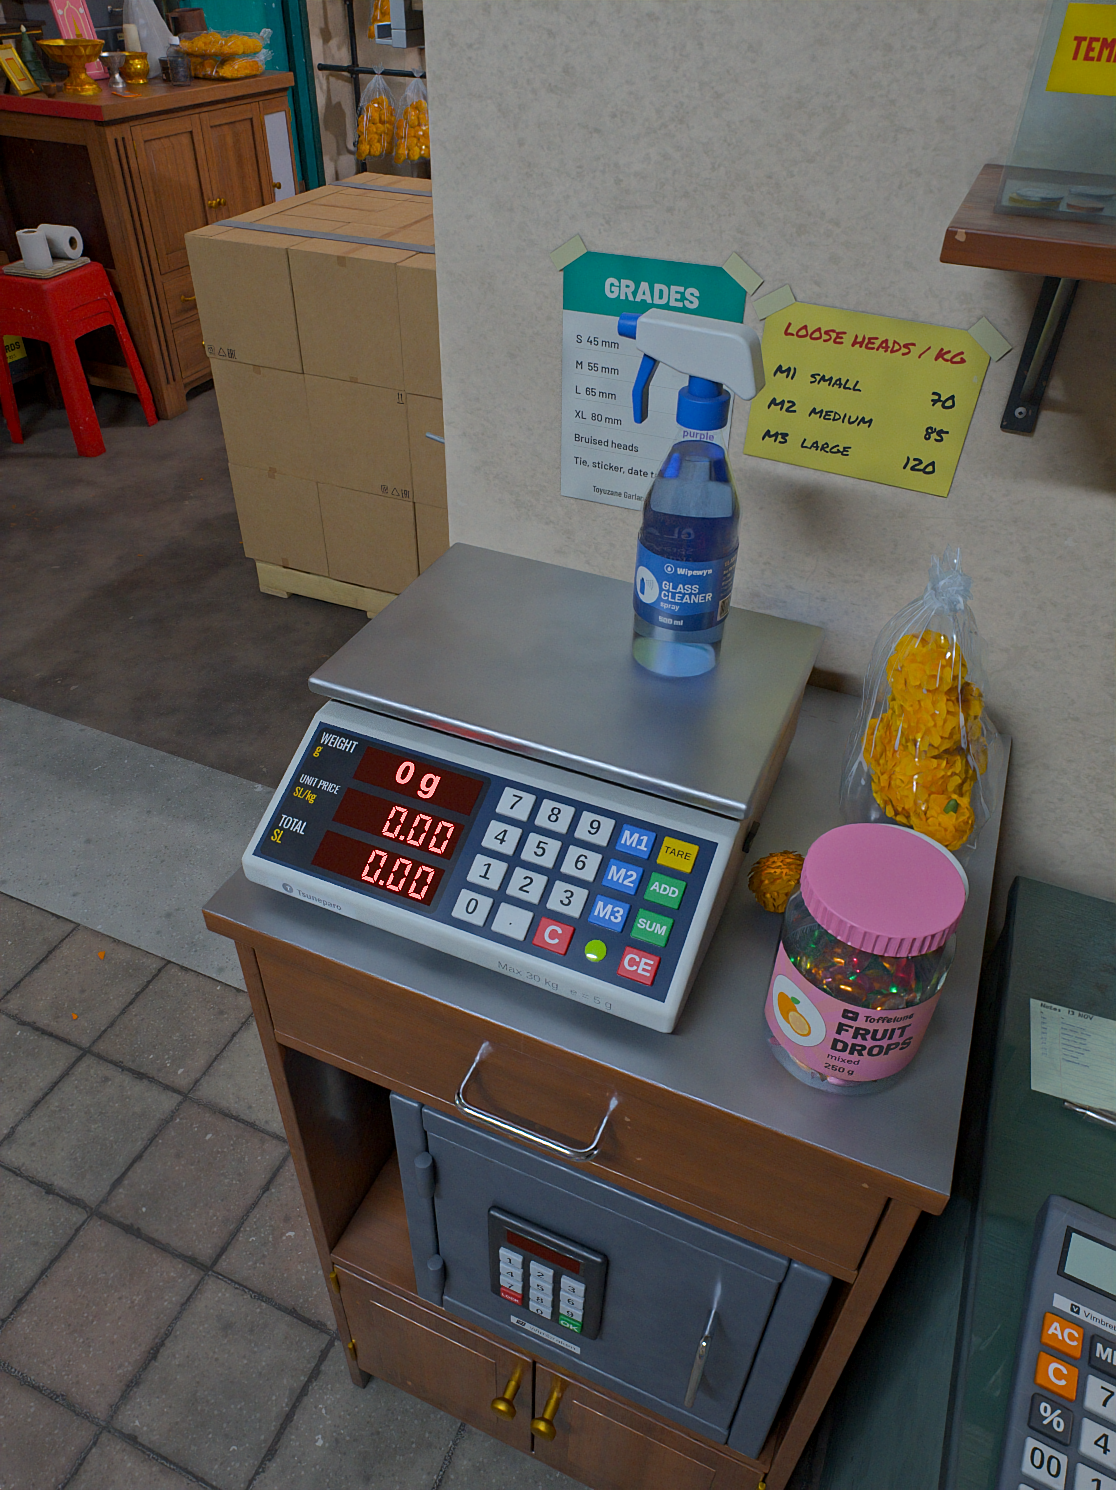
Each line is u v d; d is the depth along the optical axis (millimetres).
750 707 721
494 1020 653
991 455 774
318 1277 1391
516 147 783
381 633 784
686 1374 878
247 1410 1266
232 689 2427
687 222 765
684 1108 622
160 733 2292
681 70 710
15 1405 1264
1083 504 767
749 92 702
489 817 689
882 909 543
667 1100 625
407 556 2487
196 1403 1271
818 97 687
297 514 2544
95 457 3419
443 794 702
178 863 1984
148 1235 1429
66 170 3256
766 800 781
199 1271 1393
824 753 870
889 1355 949
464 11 744
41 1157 1514
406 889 677
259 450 2479
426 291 2071
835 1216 649
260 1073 1631
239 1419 1258
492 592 835
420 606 816
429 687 731
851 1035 574
